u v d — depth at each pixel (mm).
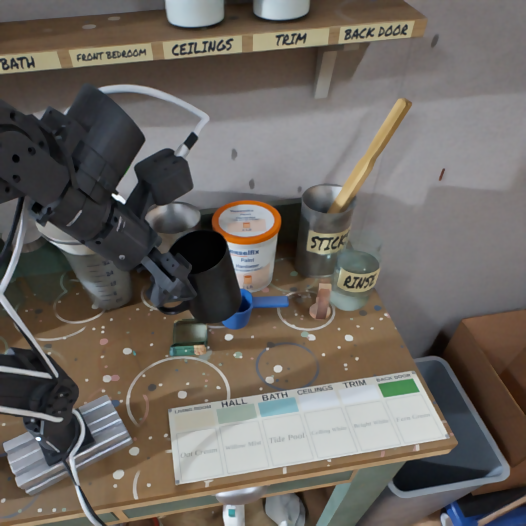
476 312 1235
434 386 1146
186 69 610
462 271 1076
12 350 460
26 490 562
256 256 720
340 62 638
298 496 1213
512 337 1263
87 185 349
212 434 618
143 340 732
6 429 635
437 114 730
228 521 1017
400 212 889
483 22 627
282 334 734
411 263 1020
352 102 689
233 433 619
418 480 1294
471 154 805
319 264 786
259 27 501
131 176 725
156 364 701
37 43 484
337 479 739
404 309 1164
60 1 527
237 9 542
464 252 1021
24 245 677
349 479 755
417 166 806
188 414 639
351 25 502
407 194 855
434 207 894
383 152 770
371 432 616
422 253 999
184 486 579
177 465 591
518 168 850
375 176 808
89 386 678
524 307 1257
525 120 767
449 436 616
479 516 1207
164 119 660
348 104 690
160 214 733
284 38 500
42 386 456
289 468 591
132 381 682
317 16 520
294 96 666
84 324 756
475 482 913
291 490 749
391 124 642
